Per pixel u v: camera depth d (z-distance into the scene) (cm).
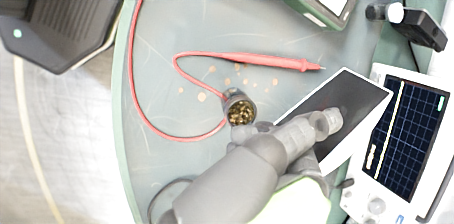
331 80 25.5
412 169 25.5
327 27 20.7
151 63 10.6
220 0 13.5
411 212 25.5
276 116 21.9
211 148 16.9
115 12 23.2
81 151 25.1
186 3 11.4
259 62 17.6
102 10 18.9
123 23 7.6
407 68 40.6
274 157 7.1
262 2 16.5
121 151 9.4
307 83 23.8
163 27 10.6
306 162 9.4
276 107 21.6
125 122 9.5
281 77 20.9
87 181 26.4
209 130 16.3
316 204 7.2
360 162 32.5
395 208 27.4
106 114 36.2
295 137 8.5
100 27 20.0
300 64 20.9
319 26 21.5
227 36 15.2
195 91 14.4
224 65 15.9
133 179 10.4
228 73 16.4
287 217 5.8
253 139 7.1
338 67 26.6
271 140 7.3
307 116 9.9
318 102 23.1
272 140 7.4
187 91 13.8
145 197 11.4
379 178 29.4
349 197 34.5
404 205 26.4
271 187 6.2
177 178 14.4
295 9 18.5
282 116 22.3
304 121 9.4
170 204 13.8
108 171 37.1
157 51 10.8
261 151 6.8
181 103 13.6
